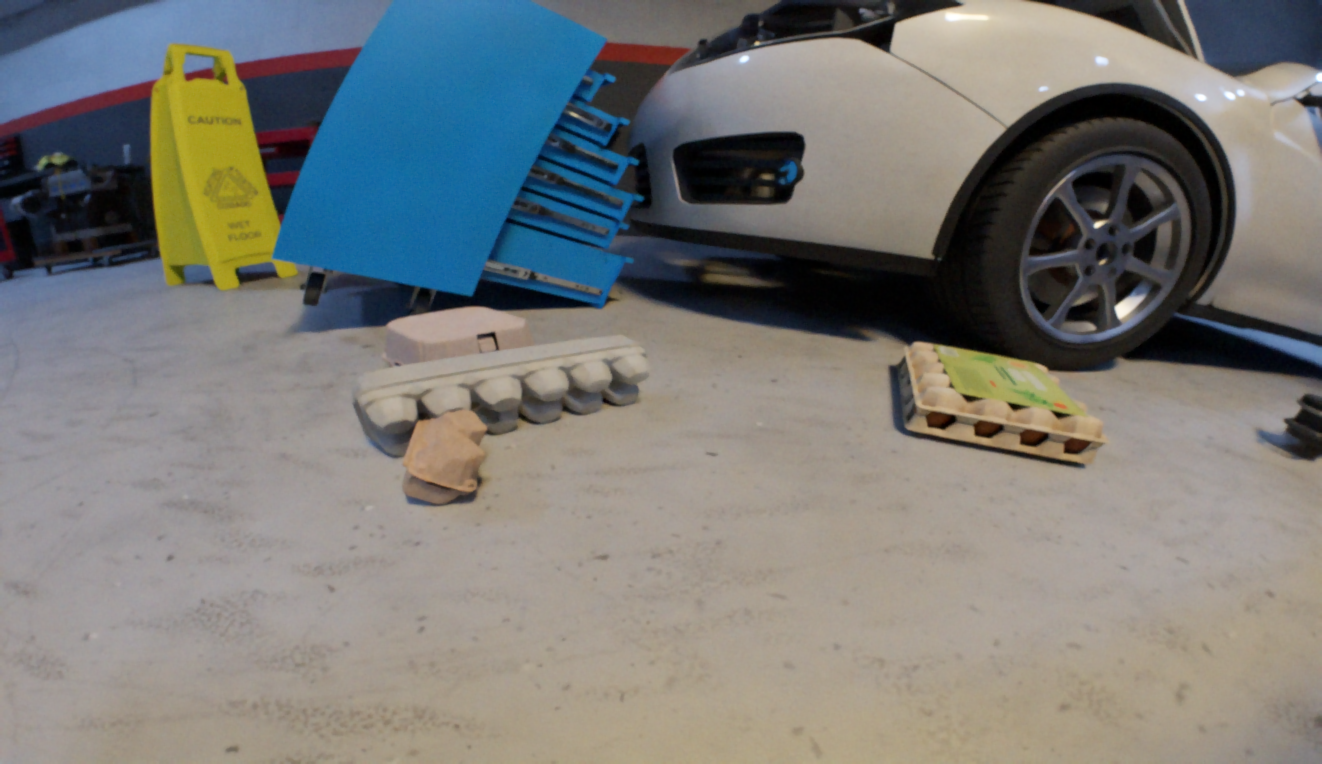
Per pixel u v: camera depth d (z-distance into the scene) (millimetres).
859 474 430
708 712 196
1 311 804
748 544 328
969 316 794
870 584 293
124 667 143
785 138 661
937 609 270
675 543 324
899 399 619
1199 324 2400
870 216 665
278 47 1943
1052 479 436
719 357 727
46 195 1363
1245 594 256
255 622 201
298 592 231
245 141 976
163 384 471
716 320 952
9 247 1427
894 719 192
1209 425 624
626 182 2941
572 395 489
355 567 261
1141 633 234
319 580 244
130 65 1671
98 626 159
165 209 956
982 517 371
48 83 1481
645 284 1299
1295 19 1985
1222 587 267
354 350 644
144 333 663
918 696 205
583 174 823
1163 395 761
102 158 2018
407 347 449
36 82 1428
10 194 1759
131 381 468
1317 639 194
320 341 674
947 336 1015
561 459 417
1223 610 243
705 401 565
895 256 706
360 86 484
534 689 200
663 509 361
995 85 505
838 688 212
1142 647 222
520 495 361
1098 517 371
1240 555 304
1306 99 536
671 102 744
